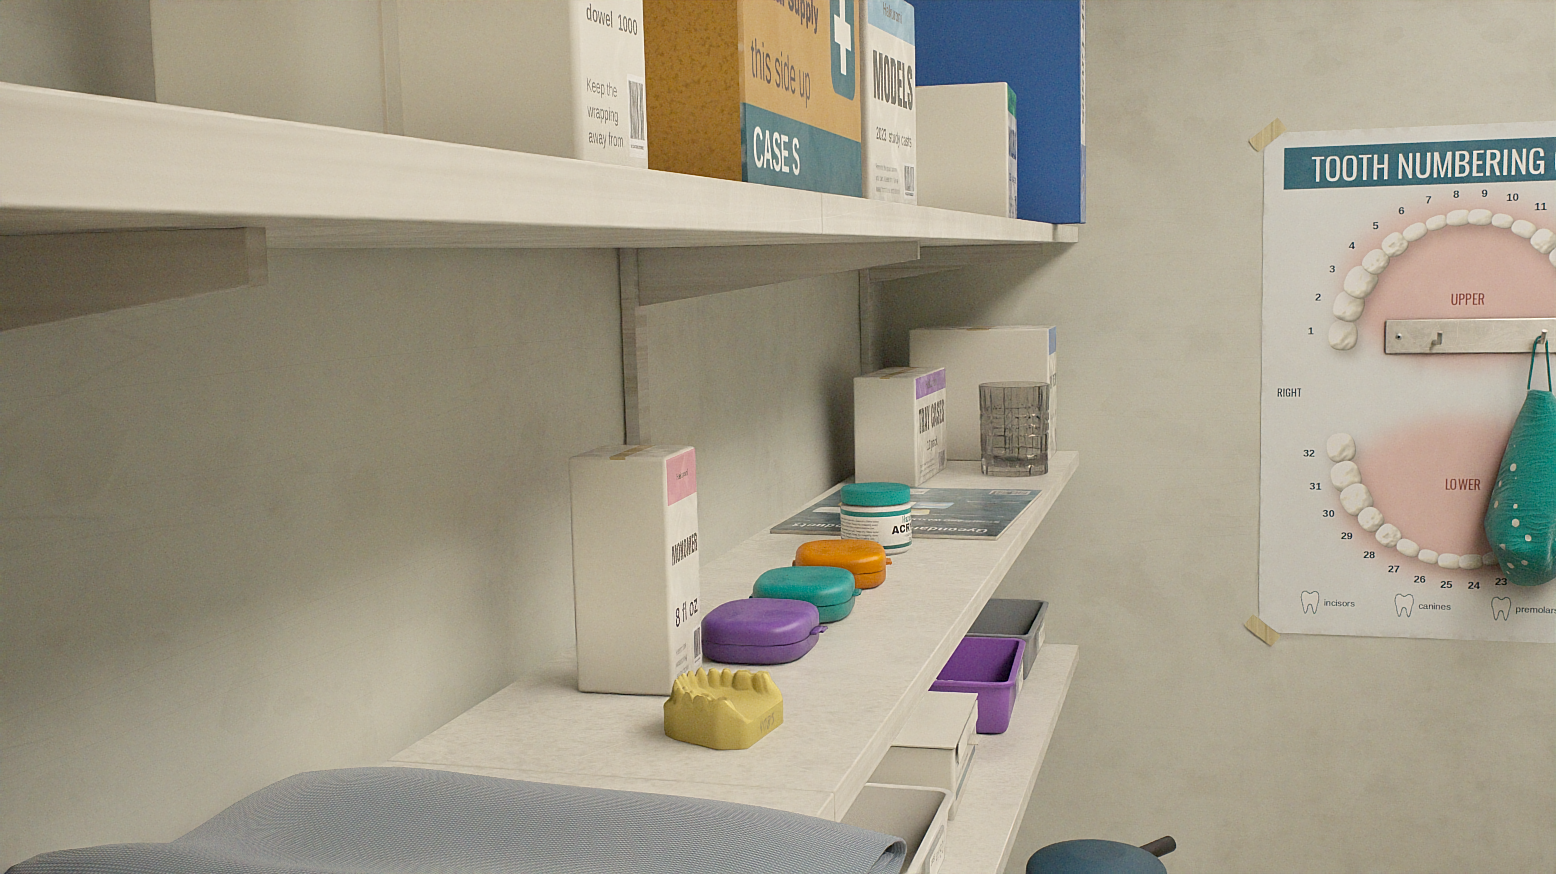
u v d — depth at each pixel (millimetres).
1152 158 1917
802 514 1515
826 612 1074
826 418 1746
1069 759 2034
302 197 309
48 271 356
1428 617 1893
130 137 261
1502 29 1796
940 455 1810
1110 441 1971
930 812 1308
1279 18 1859
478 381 930
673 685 830
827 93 794
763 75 667
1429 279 1847
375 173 336
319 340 766
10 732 572
